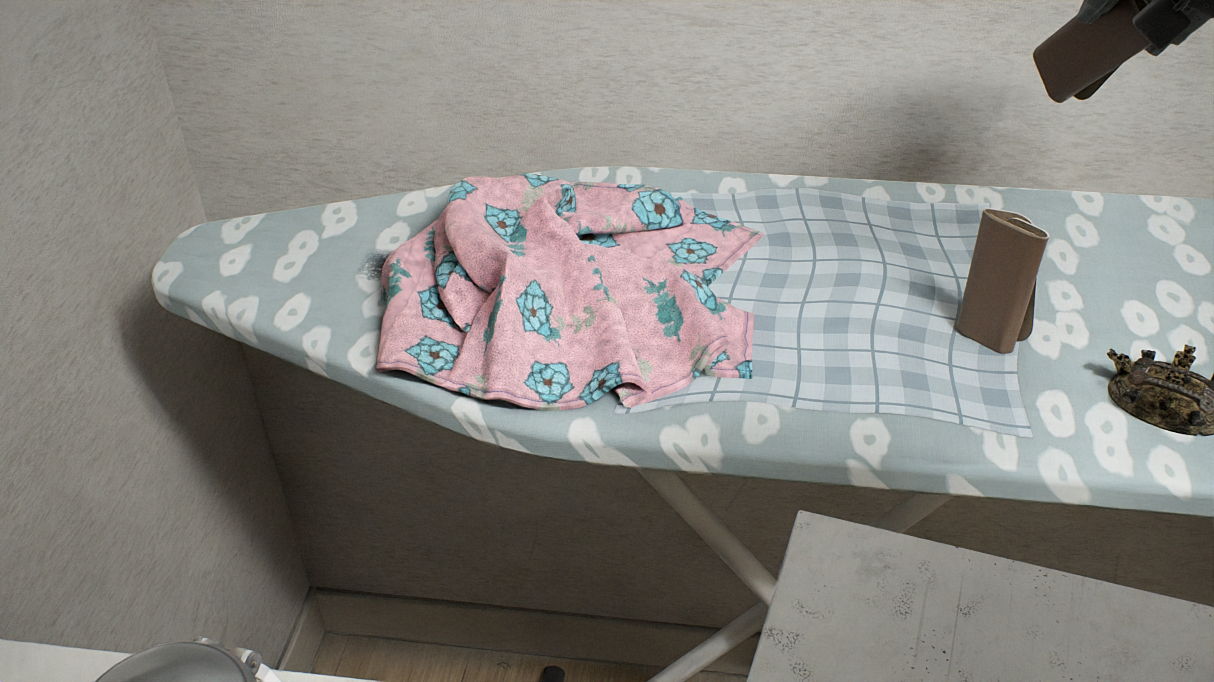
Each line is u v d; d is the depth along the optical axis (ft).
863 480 2.796
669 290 3.133
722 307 3.154
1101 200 3.594
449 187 3.722
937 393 2.932
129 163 3.859
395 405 3.055
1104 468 2.726
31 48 3.307
